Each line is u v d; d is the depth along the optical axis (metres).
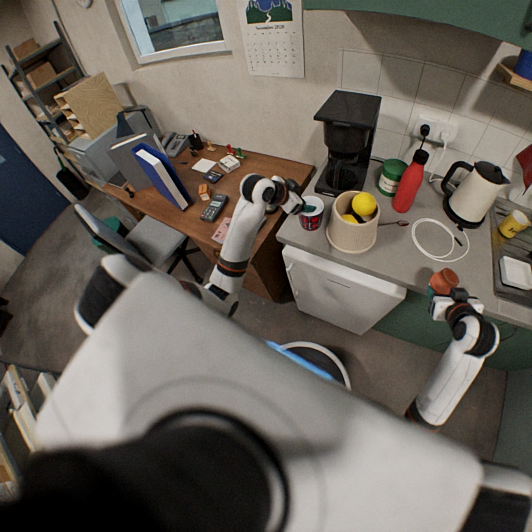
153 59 1.058
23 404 0.556
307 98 0.914
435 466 0.074
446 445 0.084
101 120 1.132
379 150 0.963
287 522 0.059
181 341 0.118
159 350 0.114
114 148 0.920
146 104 1.362
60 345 1.206
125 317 0.126
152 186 1.186
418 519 0.057
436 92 0.661
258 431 0.089
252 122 1.151
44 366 1.071
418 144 0.853
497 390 1.028
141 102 1.364
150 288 0.140
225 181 1.167
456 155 0.806
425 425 0.301
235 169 1.226
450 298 0.423
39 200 1.825
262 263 1.027
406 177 0.662
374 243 0.716
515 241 0.697
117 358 0.108
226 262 0.494
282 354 0.134
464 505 0.057
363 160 0.850
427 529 0.052
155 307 0.131
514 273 0.613
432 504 0.061
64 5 0.730
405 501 0.064
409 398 1.090
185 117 1.324
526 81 0.385
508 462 0.653
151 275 0.151
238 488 0.053
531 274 0.579
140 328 0.122
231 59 0.877
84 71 1.264
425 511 0.059
